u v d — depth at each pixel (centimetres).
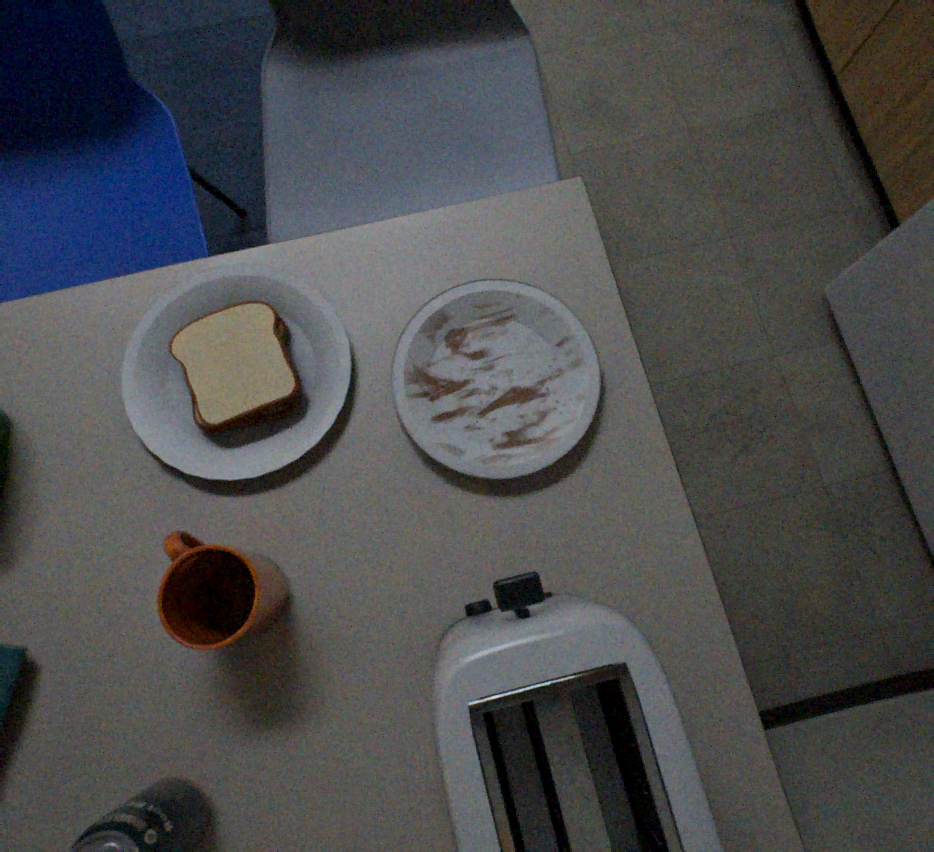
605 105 158.7
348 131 105.1
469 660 40.5
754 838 55.0
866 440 138.5
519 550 60.7
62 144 104.7
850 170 153.9
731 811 55.4
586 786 38.5
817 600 130.8
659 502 61.7
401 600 59.8
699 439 138.8
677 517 61.4
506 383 64.2
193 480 62.6
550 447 61.1
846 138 155.9
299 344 65.7
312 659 58.6
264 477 62.6
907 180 134.8
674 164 154.6
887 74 134.8
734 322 145.0
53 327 66.5
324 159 103.2
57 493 62.4
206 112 159.2
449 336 65.4
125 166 103.5
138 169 103.0
